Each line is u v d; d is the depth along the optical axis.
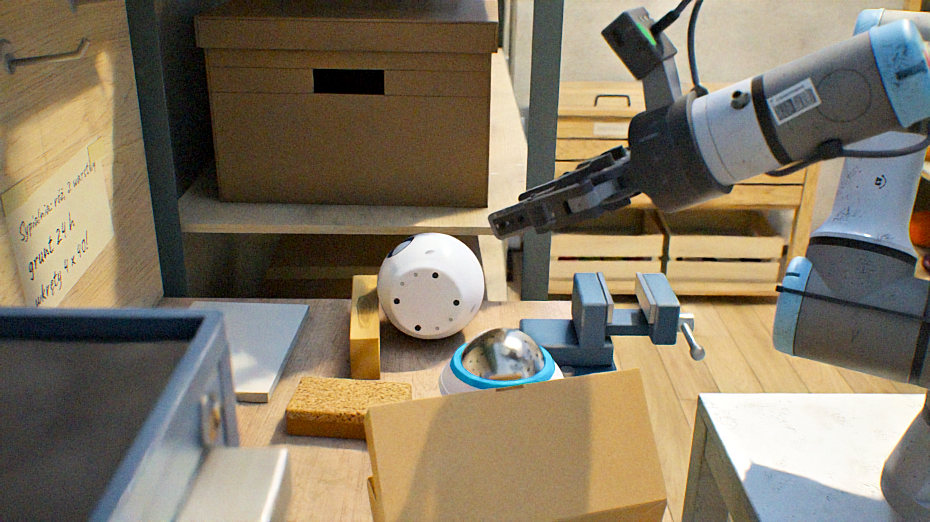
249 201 1.195
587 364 0.934
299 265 1.472
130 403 0.351
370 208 1.183
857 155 0.561
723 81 3.316
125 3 0.971
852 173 0.784
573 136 2.871
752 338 2.912
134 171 1.003
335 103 1.140
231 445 0.417
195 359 0.364
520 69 3.295
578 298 0.926
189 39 1.332
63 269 0.822
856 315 0.744
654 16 3.223
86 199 0.872
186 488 0.351
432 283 0.953
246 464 0.369
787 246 3.569
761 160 0.578
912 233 3.275
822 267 0.769
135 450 0.306
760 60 3.287
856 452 0.861
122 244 0.969
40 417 0.342
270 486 0.356
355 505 0.746
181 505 0.342
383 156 1.165
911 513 0.764
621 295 3.203
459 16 1.119
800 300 0.764
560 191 0.610
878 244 0.749
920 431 0.769
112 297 0.942
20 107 0.739
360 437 0.829
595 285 0.937
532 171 1.093
